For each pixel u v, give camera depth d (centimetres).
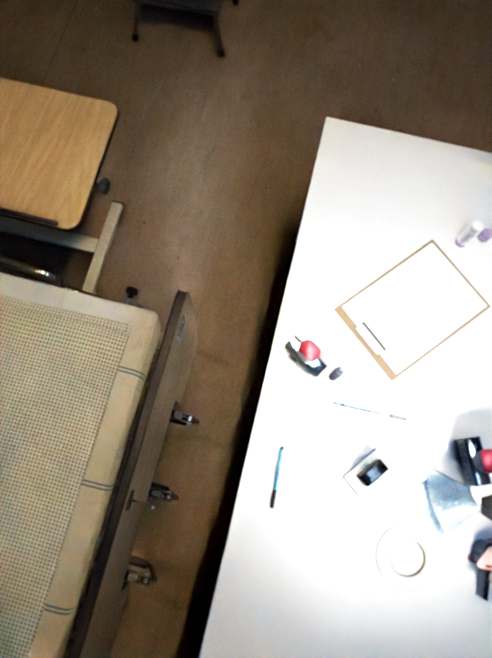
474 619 119.8
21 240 225.6
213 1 228.9
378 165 148.6
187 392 209.5
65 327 137.5
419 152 149.6
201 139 238.0
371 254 141.9
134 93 243.9
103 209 229.3
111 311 142.5
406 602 120.6
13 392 132.8
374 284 139.4
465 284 139.4
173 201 230.3
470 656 118.0
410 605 120.5
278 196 231.0
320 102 242.8
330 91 244.3
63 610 124.4
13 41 251.2
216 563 193.9
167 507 198.7
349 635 118.9
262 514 125.4
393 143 150.3
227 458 203.2
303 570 122.4
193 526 197.1
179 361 144.5
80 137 151.9
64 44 250.7
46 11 255.6
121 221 227.9
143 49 250.0
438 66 247.9
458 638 118.8
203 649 118.2
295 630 119.2
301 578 121.9
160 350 123.6
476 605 120.5
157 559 194.2
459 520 119.4
